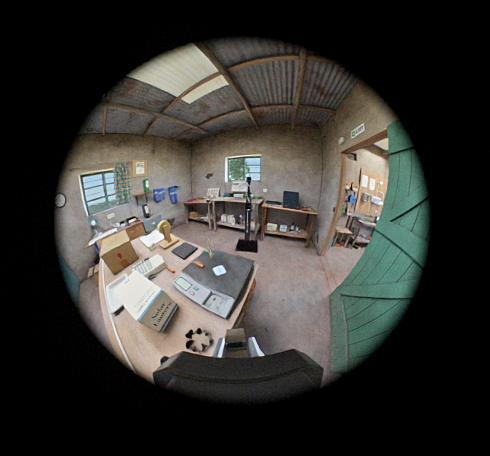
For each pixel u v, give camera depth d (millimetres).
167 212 2426
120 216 1120
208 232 2583
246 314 759
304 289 975
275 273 1337
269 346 399
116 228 920
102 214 717
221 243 2126
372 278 269
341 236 1844
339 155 889
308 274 1208
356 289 377
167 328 138
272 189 2296
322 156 1506
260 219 2603
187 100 655
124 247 304
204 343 128
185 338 128
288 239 2258
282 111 1042
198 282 327
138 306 108
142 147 1171
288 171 1989
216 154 2428
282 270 1379
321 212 1793
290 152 1786
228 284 326
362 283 350
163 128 1171
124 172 991
